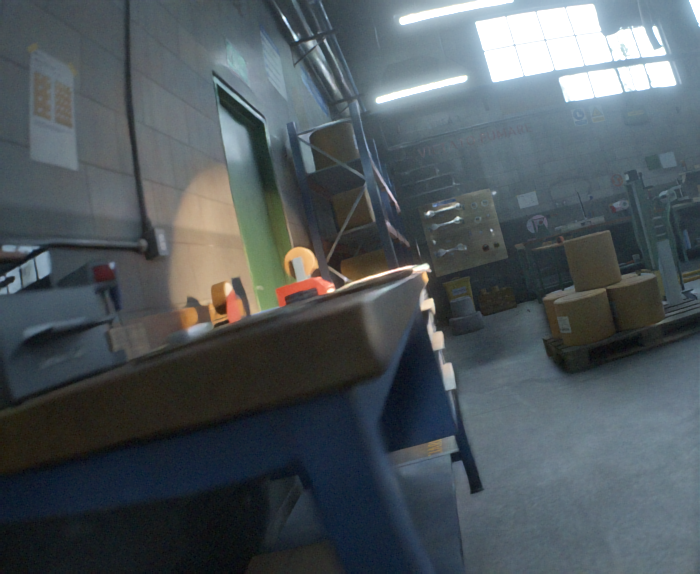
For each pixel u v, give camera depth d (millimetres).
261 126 3094
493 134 8434
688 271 7058
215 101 2193
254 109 2934
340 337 264
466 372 4574
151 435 255
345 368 266
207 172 1980
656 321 3709
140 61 1405
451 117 8332
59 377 400
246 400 261
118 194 1222
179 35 1776
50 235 874
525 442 2592
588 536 1600
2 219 698
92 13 1053
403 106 7833
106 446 252
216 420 260
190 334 387
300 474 285
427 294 8526
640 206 4728
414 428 1620
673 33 8635
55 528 673
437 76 8241
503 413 3158
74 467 267
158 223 1463
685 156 8843
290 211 3368
